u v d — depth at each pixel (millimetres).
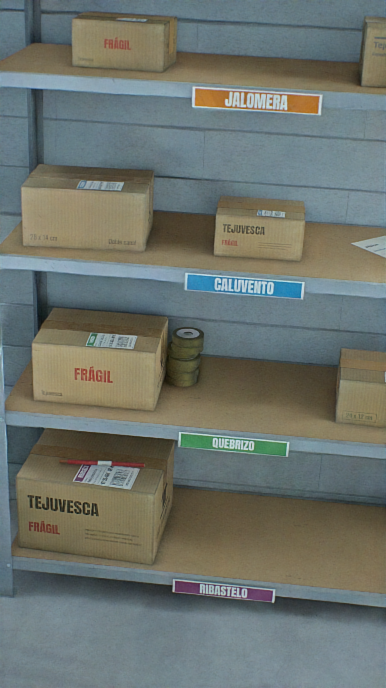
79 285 2661
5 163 2539
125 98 2437
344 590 2472
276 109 1973
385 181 2454
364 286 2117
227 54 2352
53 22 2378
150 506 2453
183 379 2502
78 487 2463
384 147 2420
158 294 2647
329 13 2303
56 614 2522
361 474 2813
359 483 2826
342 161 2445
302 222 2185
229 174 2489
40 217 2211
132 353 2324
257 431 2318
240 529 2688
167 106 2434
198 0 2322
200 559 2560
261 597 2483
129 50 2066
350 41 2324
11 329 2738
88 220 2208
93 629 2477
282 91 1964
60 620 2502
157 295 2649
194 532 2666
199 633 2480
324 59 2348
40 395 2398
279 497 2839
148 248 2261
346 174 2457
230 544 2624
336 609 2586
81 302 2681
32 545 2562
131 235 2218
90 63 2090
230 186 2502
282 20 2321
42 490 2484
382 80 2015
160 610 2553
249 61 2265
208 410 2401
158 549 2591
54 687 2293
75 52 2085
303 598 2480
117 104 2445
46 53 2243
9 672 2330
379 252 2302
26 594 2587
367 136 2413
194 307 2652
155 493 2445
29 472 2501
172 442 2667
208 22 2344
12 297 2696
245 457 2830
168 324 2680
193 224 2437
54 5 2362
